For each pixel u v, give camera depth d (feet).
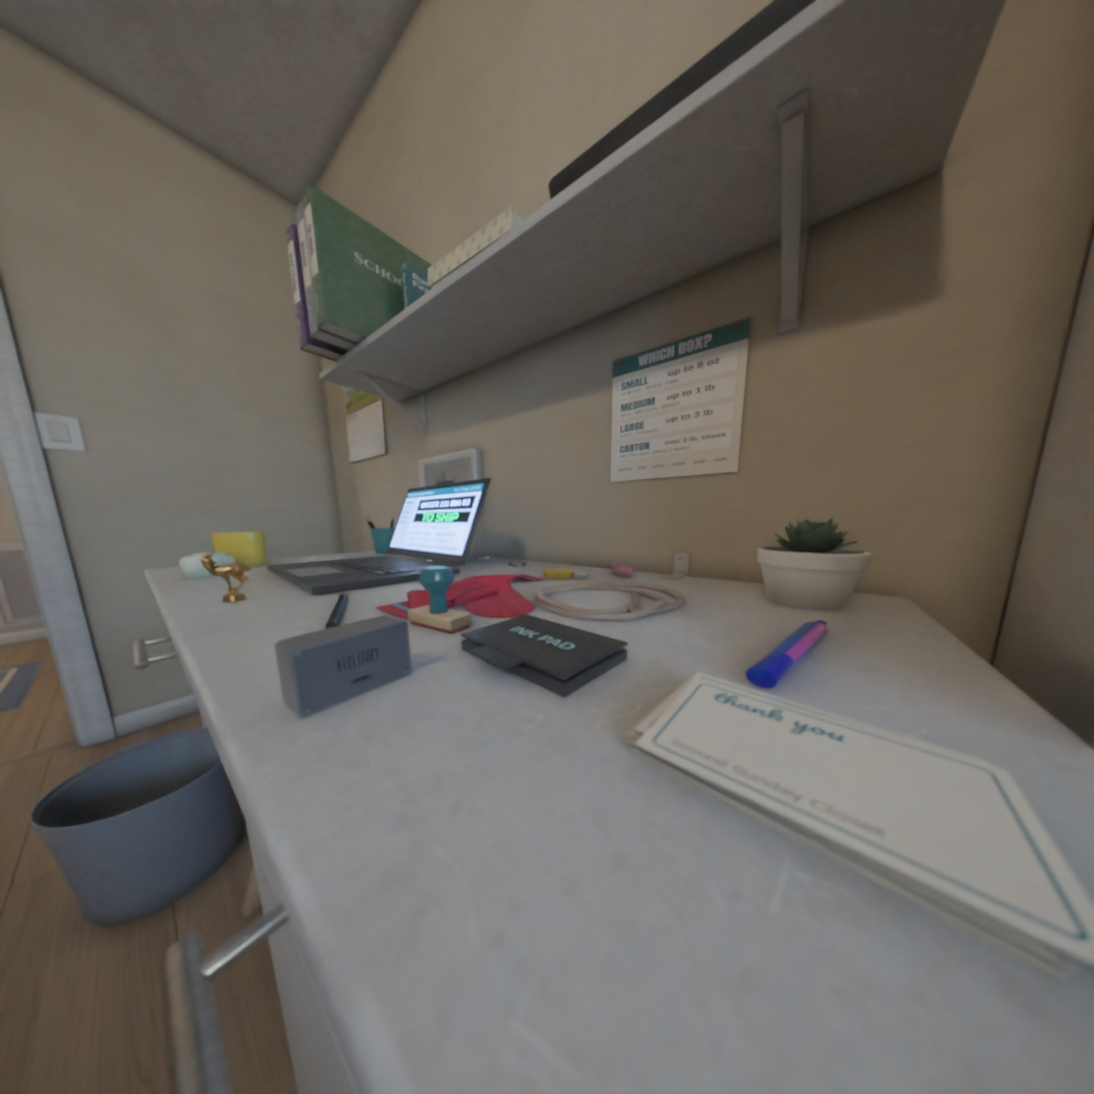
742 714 0.472
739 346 1.558
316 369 4.392
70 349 2.954
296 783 0.403
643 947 0.247
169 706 3.612
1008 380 1.121
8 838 2.280
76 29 2.599
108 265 3.066
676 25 1.544
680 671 0.689
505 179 2.235
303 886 0.291
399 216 2.974
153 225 3.244
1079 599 0.862
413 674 0.683
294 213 4.065
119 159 3.058
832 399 1.395
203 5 2.482
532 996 0.222
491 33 2.146
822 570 1.078
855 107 0.966
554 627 0.840
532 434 2.395
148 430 3.341
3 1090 1.268
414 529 2.411
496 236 1.617
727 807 0.365
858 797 0.332
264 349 3.968
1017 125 1.045
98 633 3.220
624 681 0.648
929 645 0.818
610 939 0.252
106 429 3.143
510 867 0.304
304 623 1.026
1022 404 1.111
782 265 1.277
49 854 2.168
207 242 3.530
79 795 1.942
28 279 2.769
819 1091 0.184
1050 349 1.064
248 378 3.883
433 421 3.085
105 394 3.120
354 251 2.147
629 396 1.911
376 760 0.440
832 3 0.778
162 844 1.810
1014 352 1.106
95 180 2.971
